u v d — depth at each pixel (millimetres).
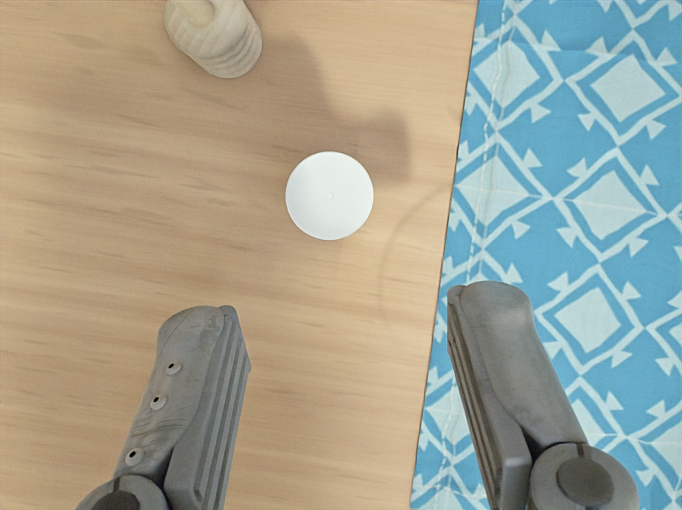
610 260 168
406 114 169
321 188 104
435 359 172
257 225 174
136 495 74
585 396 171
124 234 176
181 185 174
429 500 176
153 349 178
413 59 168
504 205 168
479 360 87
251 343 176
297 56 169
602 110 165
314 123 171
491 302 95
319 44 169
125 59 172
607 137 165
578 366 171
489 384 83
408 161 170
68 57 173
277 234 173
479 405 83
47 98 174
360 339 175
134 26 171
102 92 173
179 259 175
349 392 176
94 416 180
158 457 78
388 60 168
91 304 178
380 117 169
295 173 104
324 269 174
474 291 98
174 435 81
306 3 168
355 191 104
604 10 163
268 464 179
